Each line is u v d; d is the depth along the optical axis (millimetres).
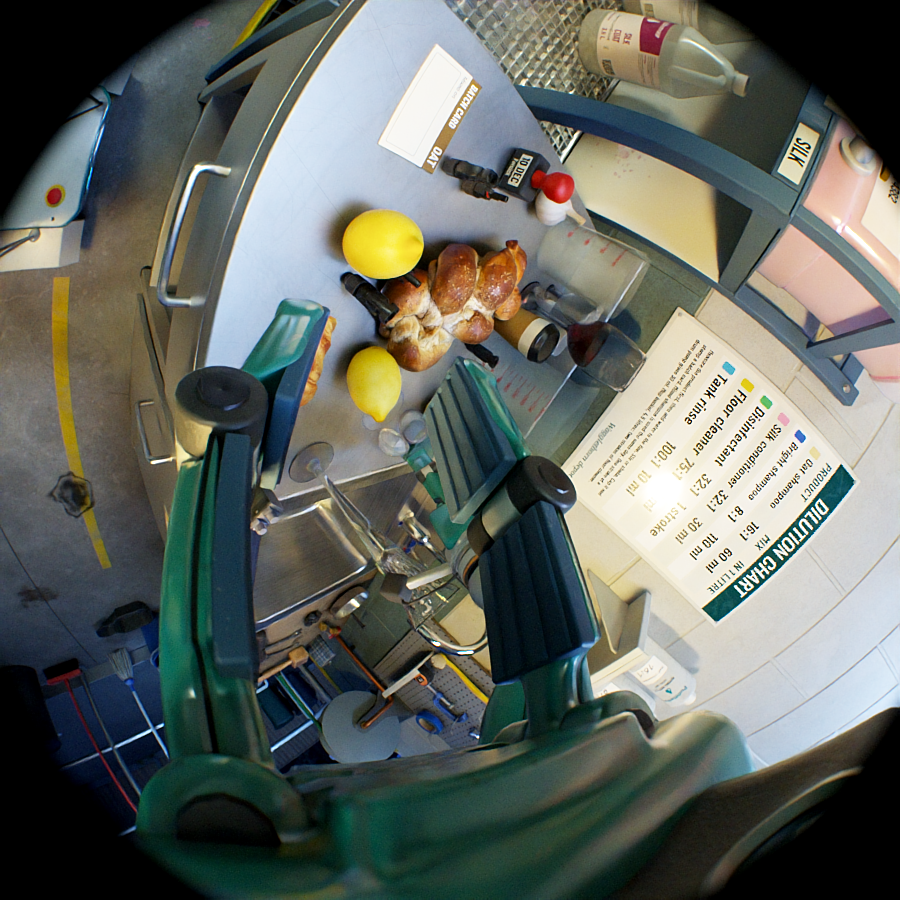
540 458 76
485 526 78
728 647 546
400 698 1171
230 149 205
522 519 69
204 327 223
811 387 413
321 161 182
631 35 229
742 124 313
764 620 498
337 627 1216
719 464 532
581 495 695
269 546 774
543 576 56
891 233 111
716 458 534
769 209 189
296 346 60
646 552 633
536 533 62
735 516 523
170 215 483
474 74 186
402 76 159
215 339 223
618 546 673
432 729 1069
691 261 463
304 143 162
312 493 471
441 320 346
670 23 182
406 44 135
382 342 381
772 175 169
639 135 229
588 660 606
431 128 212
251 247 195
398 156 219
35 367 461
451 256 308
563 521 65
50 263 316
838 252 158
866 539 356
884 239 121
